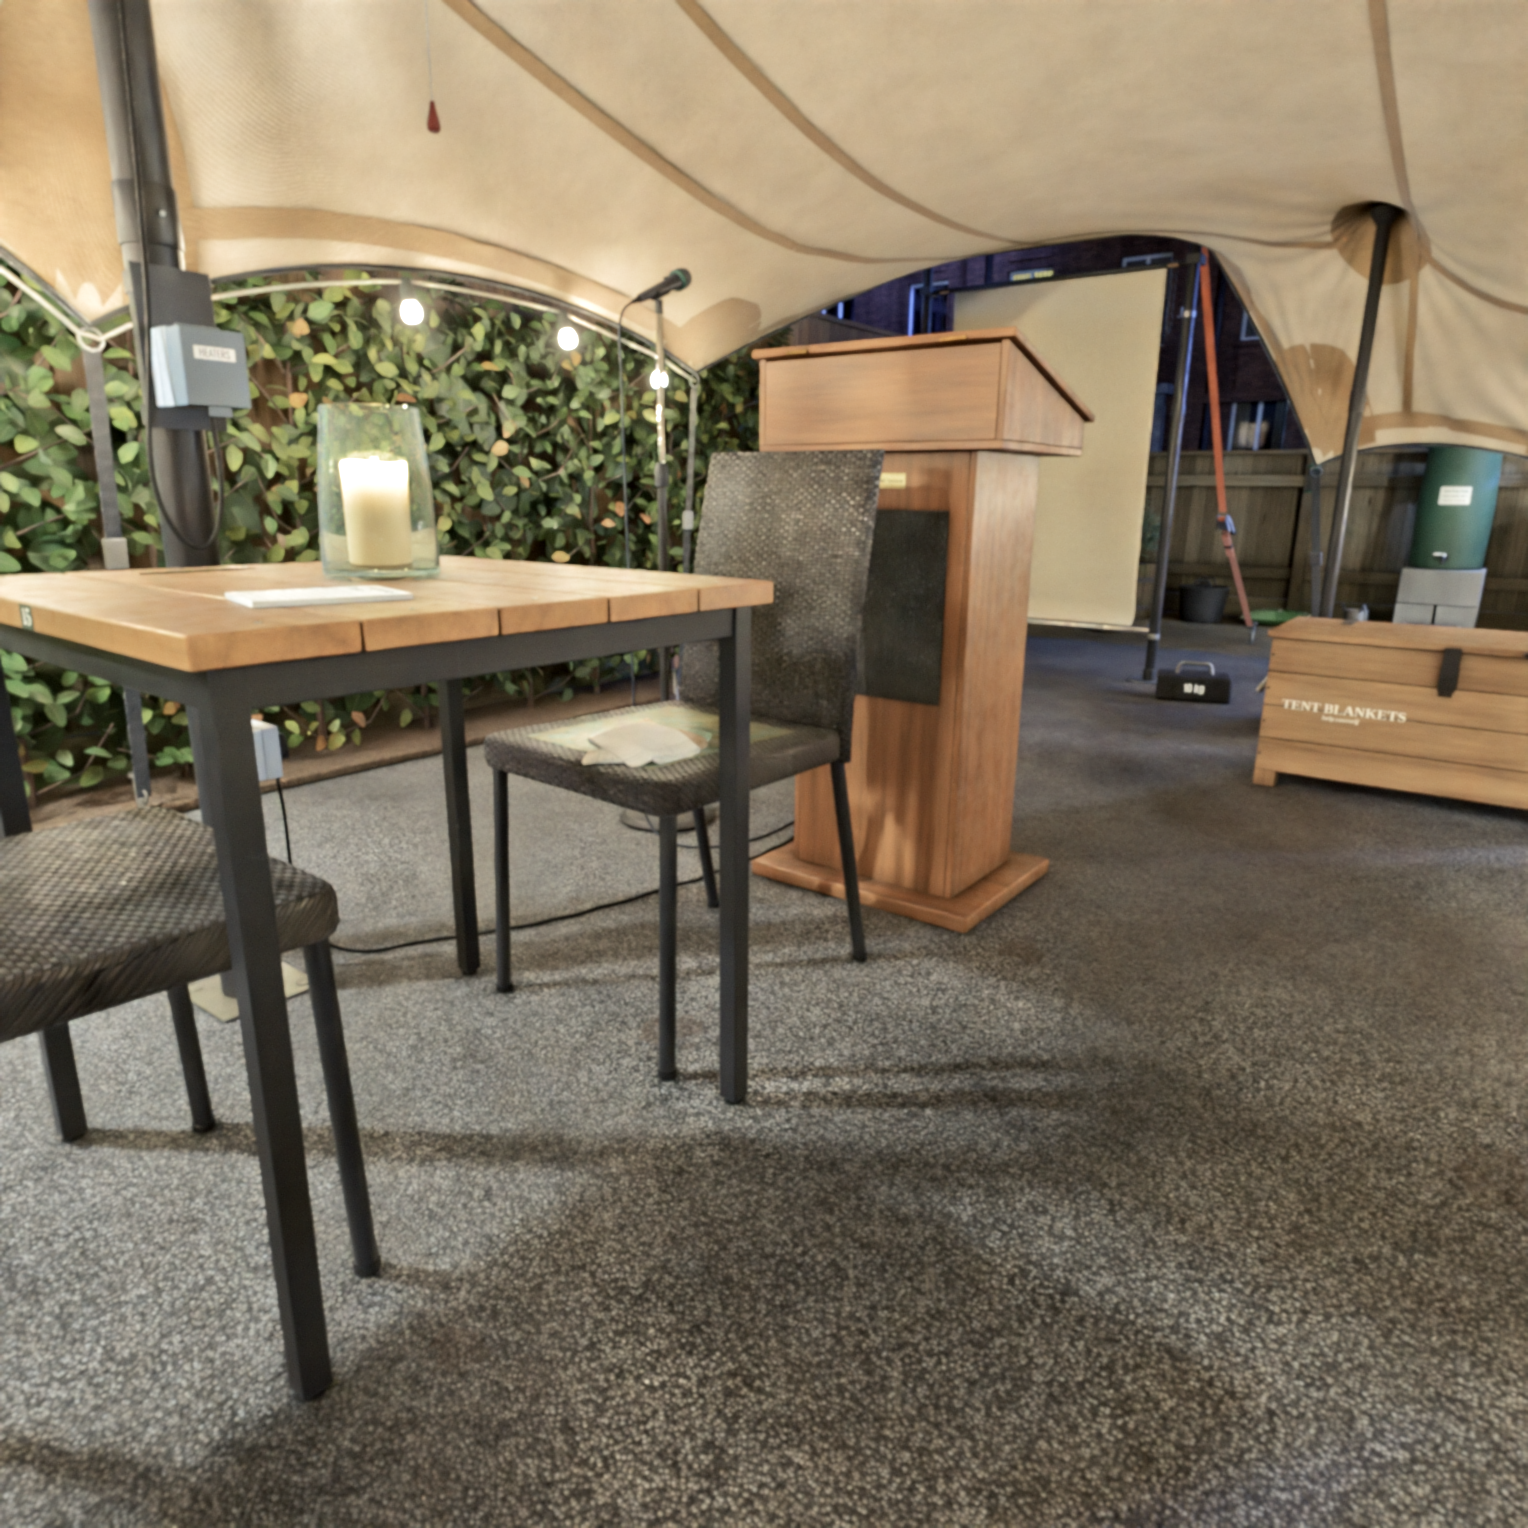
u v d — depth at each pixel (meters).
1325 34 2.600
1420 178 3.146
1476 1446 0.932
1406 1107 1.454
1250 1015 1.709
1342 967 1.889
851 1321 1.066
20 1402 0.960
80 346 2.409
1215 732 3.792
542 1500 0.873
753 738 1.635
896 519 1.989
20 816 1.233
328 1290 1.099
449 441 3.399
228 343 1.425
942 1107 1.441
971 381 1.797
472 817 2.704
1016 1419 0.954
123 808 2.648
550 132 2.565
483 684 4.025
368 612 0.892
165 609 0.899
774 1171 1.301
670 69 2.530
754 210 3.111
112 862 1.065
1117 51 2.705
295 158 2.309
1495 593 6.627
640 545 4.382
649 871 2.331
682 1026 1.653
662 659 2.594
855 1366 1.011
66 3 1.885
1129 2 2.534
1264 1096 1.477
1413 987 1.814
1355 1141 1.375
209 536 1.550
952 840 2.065
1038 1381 0.996
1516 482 6.416
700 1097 1.459
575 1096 1.458
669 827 1.412
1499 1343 1.047
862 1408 0.964
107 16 1.350
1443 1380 1.002
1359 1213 1.236
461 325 3.405
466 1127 1.384
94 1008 0.856
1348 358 4.106
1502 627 6.636
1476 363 3.770
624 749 1.505
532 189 2.691
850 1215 1.223
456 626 0.918
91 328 2.273
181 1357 1.012
